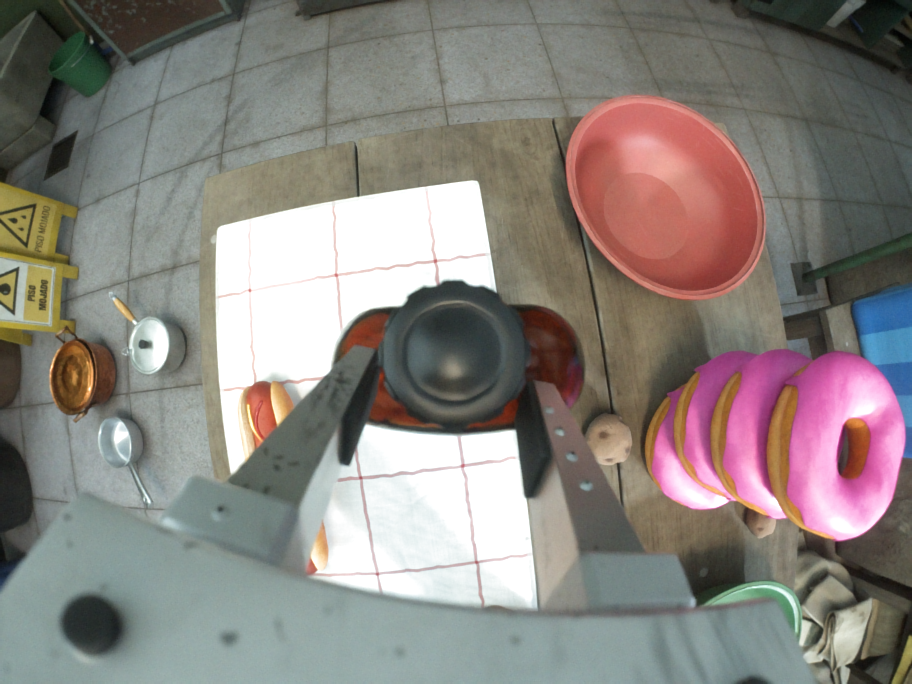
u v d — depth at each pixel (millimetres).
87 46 1029
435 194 310
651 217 306
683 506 284
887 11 910
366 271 303
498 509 284
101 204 1164
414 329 83
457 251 304
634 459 288
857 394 143
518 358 82
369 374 99
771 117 1203
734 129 1190
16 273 865
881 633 743
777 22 1264
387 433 290
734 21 1269
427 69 1206
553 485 78
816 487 134
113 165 1183
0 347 984
